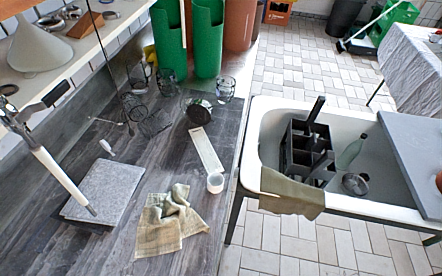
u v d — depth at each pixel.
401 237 1.612
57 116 0.848
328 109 1.272
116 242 0.709
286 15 3.715
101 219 0.728
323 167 0.923
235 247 1.479
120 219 0.756
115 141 0.968
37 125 0.788
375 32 3.308
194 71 1.340
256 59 3.069
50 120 0.821
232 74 1.373
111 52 1.122
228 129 1.067
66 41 0.647
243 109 1.171
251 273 1.389
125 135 0.994
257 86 2.663
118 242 0.710
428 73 1.735
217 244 0.731
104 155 0.916
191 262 0.690
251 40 1.673
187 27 1.373
